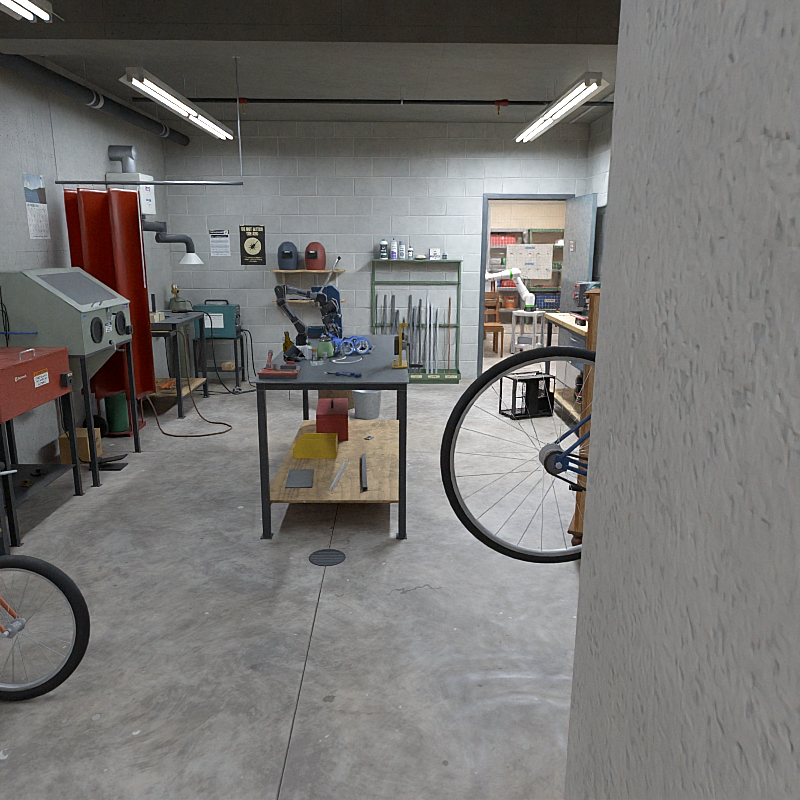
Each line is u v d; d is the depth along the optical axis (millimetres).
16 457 4285
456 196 7350
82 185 5331
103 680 2410
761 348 139
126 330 4738
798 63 127
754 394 142
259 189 7304
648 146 201
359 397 5935
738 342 148
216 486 4330
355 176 7289
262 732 2159
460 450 5112
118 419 5388
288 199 7331
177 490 4256
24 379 3514
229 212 7354
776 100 134
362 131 7184
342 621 2794
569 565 3293
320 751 2080
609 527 236
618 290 227
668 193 186
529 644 2642
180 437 5410
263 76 5232
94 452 4266
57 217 4934
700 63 167
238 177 7273
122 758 2047
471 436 5485
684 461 176
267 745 2103
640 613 206
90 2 3411
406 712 2255
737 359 149
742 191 147
